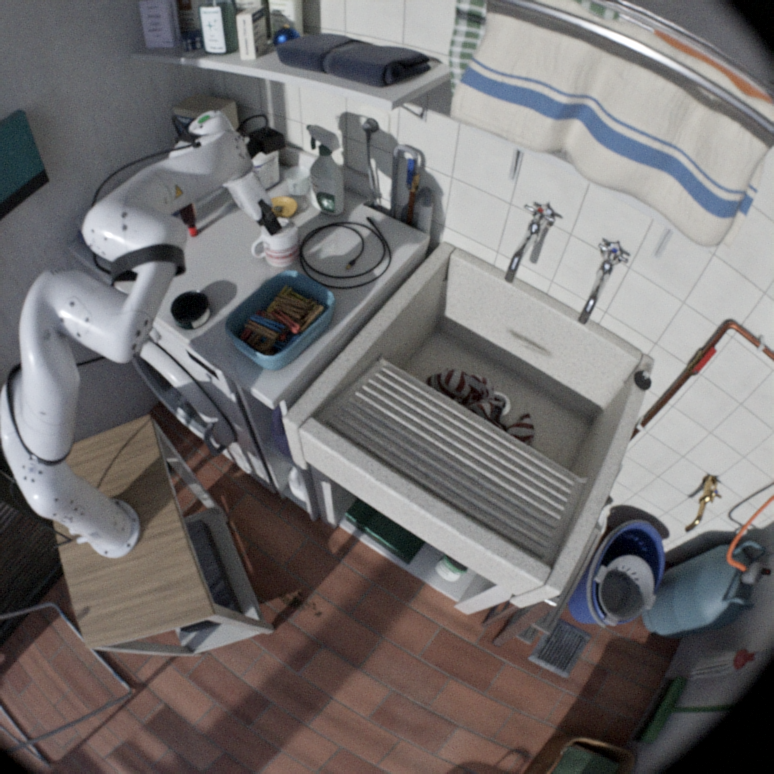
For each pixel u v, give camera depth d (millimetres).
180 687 1265
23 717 1062
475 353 1350
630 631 1321
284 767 1106
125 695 1181
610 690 1192
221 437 1334
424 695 1270
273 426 1209
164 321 1001
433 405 1016
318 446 895
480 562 815
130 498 892
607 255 829
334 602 1474
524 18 355
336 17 878
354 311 1010
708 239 385
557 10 284
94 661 1280
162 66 1100
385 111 1014
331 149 1029
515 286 1106
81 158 1064
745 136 274
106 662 1278
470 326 1298
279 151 1301
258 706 1246
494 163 943
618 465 840
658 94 314
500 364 1322
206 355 951
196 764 1085
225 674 1309
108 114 1055
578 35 330
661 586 1269
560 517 842
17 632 1289
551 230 968
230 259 1104
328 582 1515
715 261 720
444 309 1319
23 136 807
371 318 1098
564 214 916
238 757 1120
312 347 958
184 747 1123
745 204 344
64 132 970
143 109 1144
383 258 1099
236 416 1218
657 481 1243
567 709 1178
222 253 1116
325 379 964
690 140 340
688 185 371
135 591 781
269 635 1401
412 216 1163
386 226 1163
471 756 1113
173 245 555
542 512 847
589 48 333
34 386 508
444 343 1370
